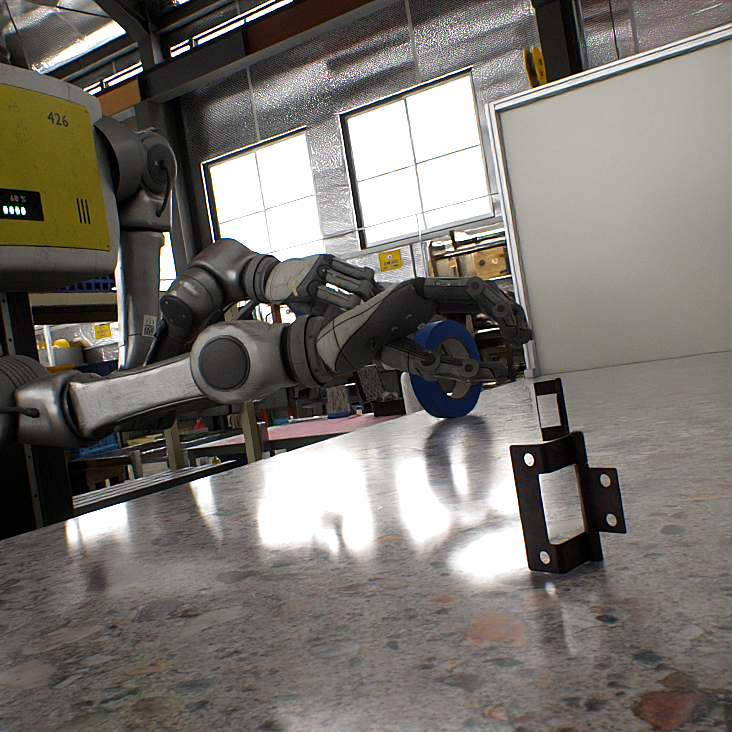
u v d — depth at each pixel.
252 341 0.692
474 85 9.080
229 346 0.694
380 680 0.228
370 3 8.970
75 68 12.257
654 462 0.491
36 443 0.851
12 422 0.837
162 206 1.281
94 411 0.827
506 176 1.633
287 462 0.812
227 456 5.804
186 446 4.649
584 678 0.208
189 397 0.797
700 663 0.206
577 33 8.410
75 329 12.946
